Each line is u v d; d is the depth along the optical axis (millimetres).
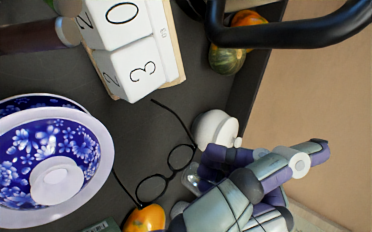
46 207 140
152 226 286
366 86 275
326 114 307
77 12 75
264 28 161
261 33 163
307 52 329
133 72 166
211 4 207
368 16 121
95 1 127
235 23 319
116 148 245
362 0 120
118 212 285
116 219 287
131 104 240
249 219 99
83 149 143
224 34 189
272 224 97
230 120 312
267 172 103
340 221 289
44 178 126
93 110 206
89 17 133
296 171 107
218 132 301
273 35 156
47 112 124
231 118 315
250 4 218
